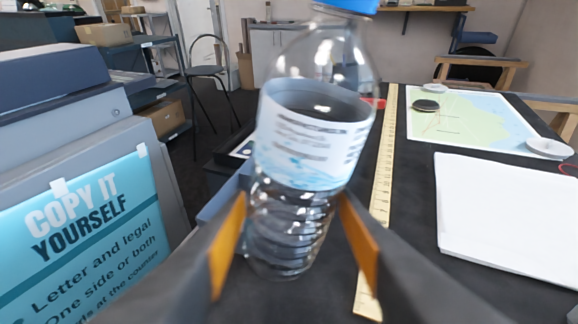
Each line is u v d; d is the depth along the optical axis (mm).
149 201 773
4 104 506
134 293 72
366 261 105
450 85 2166
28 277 519
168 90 2242
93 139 620
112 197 657
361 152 589
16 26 1885
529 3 2453
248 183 456
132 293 72
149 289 74
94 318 64
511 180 480
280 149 117
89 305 653
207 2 4674
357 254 120
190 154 2332
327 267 344
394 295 79
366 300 302
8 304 497
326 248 370
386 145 604
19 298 511
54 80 576
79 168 574
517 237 370
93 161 599
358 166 542
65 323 605
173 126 2452
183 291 74
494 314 63
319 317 291
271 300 308
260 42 3257
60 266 570
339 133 108
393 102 835
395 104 820
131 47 1852
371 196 462
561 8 1932
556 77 1827
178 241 936
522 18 2535
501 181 478
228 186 426
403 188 479
